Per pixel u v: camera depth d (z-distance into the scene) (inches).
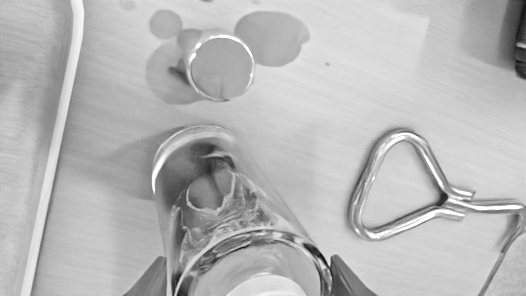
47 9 9.90
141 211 11.85
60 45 9.99
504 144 13.79
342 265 7.14
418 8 12.02
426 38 12.30
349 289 6.49
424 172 13.43
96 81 10.75
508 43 12.90
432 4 12.08
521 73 11.96
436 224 14.04
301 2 11.31
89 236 11.72
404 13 11.98
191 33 10.91
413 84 12.59
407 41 12.21
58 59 10.04
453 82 12.84
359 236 13.22
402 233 13.85
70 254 11.74
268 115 11.91
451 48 12.55
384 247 13.84
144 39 10.73
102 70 10.71
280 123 12.04
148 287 6.48
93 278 12.05
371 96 12.41
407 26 12.09
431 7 12.10
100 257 11.94
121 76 10.84
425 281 14.54
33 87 10.29
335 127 12.42
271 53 11.46
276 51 11.48
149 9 10.58
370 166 12.67
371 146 12.82
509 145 13.84
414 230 13.92
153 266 7.06
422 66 12.50
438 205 13.70
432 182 13.59
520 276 54.62
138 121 11.21
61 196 11.29
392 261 14.05
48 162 10.31
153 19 10.64
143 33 10.69
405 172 13.29
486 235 14.59
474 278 14.96
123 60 10.76
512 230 14.57
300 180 12.61
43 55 10.13
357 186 12.89
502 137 13.71
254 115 11.82
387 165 13.10
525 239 53.23
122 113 11.08
